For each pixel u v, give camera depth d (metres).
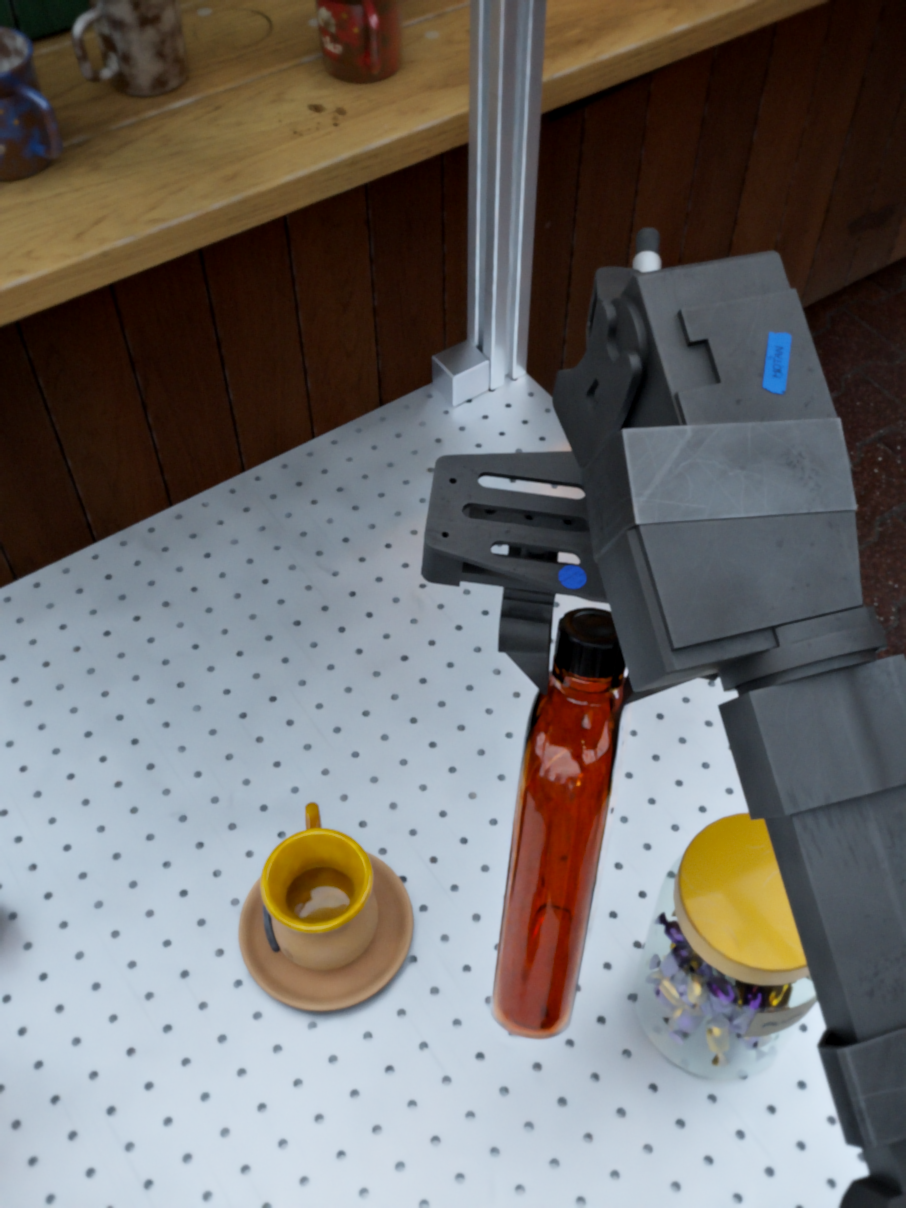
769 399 0.344
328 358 1.725
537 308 1.913
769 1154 0.750
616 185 1.826
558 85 1.139
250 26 1.182
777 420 0.343
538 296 1.895
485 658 0.967
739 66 1.806
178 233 1.012
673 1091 0.772
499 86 0.909
